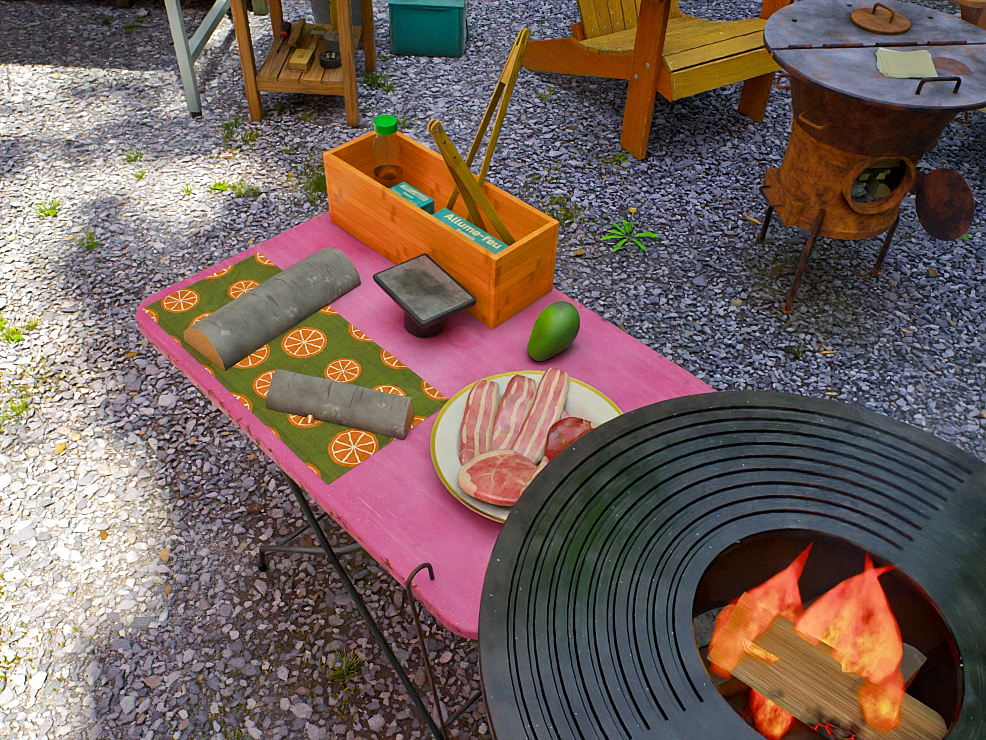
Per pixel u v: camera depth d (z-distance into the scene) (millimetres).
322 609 1844
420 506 1141
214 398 1269
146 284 2580
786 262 2743
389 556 1086
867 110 2091
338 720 1675
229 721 1665
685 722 763
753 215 2907
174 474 2074
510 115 3325
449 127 3274
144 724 1669
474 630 1020
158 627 1808
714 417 1019
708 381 2347
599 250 2759
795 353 2429
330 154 1483
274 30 3441
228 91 3418
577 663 802
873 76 2070
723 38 2988
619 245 2736
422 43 3617
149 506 2017
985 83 2062
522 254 1337
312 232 1553
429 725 1501
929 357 2441
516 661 800
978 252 2796
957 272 2721
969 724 769
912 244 2811
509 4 4062
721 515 921
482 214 1476
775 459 982
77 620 1812
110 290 2544
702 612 1026
